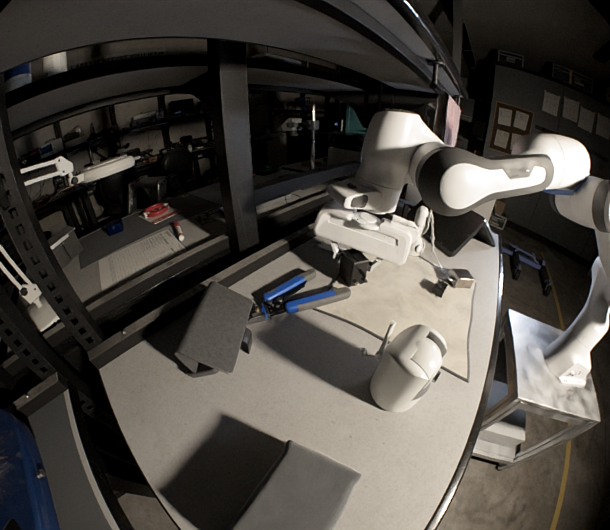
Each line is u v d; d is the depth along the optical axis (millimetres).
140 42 1846
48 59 186
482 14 1150
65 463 164
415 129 298
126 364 333
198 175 2960
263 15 194
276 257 591
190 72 394
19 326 199
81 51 1323
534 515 333
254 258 542
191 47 2424
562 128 1510
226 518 171
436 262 586
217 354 306
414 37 224
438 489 185
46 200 1598
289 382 332
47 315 366
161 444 236
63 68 232
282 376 340
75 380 313
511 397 445
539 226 2374
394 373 242
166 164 1984
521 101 1773
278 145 4029
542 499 376
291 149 5087
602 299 302
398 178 350
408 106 750
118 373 316
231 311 372
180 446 239
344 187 375
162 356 356
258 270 558
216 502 186
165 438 245
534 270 1855
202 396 305
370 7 161
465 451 218
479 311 432
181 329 408
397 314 438
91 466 180
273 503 157
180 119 2604
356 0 149
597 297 314
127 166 523
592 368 814
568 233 2030
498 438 590
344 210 432
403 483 201
